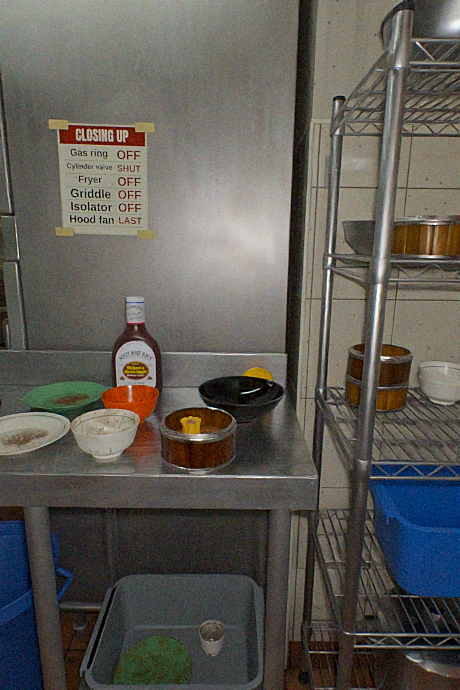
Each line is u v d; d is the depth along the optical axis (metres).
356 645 0.779
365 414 0.675
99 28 0.951
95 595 1.301
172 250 1.062
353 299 1.033
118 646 1.067
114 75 0.972
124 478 0.684
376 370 0.657
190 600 1.148
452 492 1.042
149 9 0.942
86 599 1.305
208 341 1.116
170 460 0.705
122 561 1.273
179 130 0.999
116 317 1.102
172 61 0.966
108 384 1.097
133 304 0.954
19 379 1.094
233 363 1.083
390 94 0.572
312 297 1.029
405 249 0.671
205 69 0.969
